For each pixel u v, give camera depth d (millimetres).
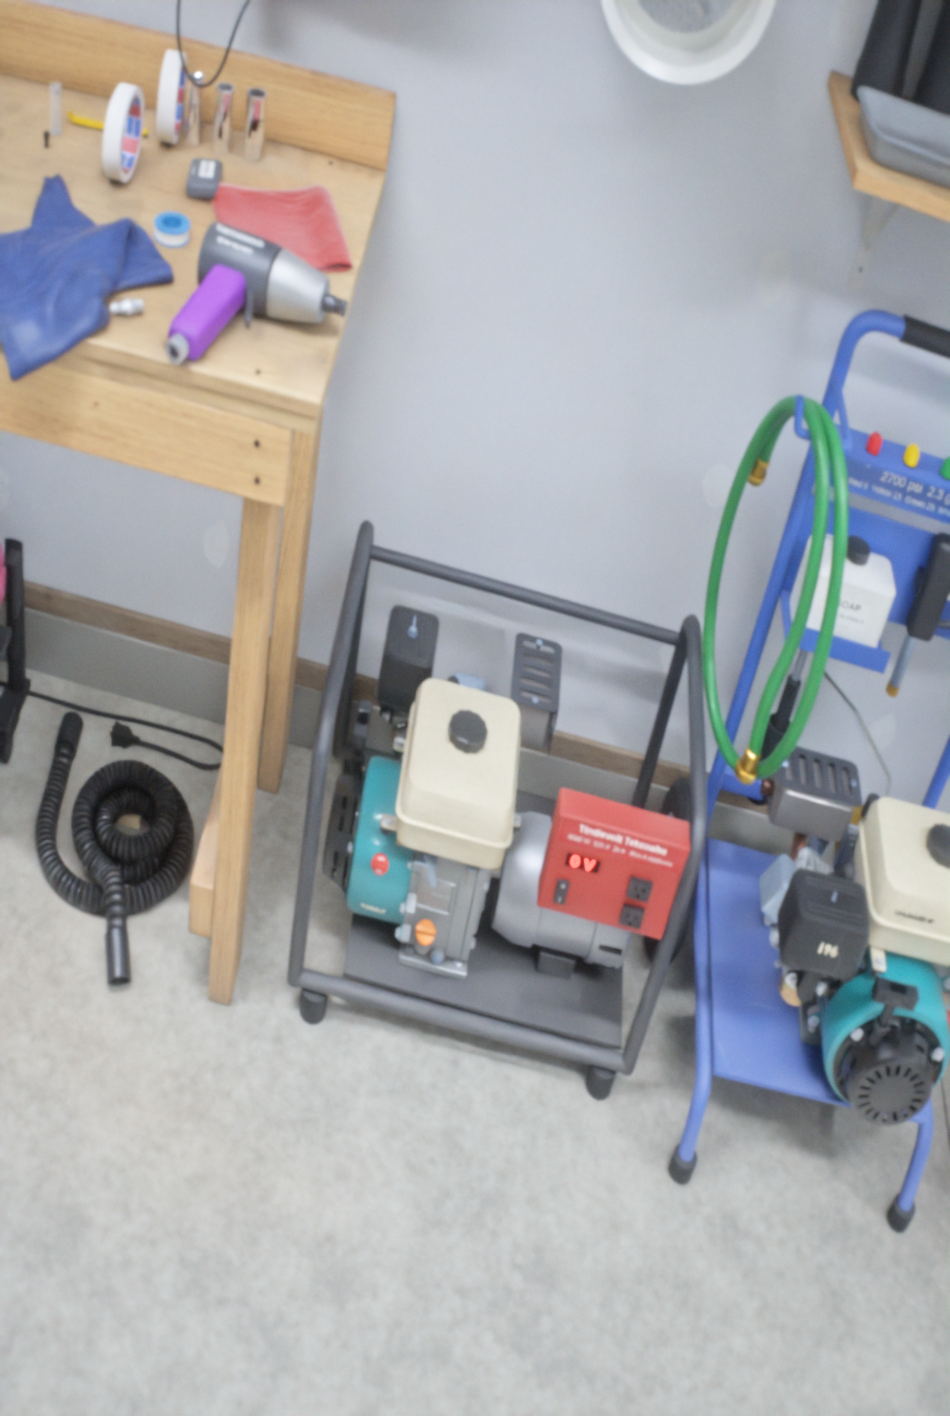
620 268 2075
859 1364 2035
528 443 2239
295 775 2536
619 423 2206
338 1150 2086
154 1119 2049
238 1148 2051
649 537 2305
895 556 2137
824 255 2031
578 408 2199
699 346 2126
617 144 1979
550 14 1893
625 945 2186
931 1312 2114
